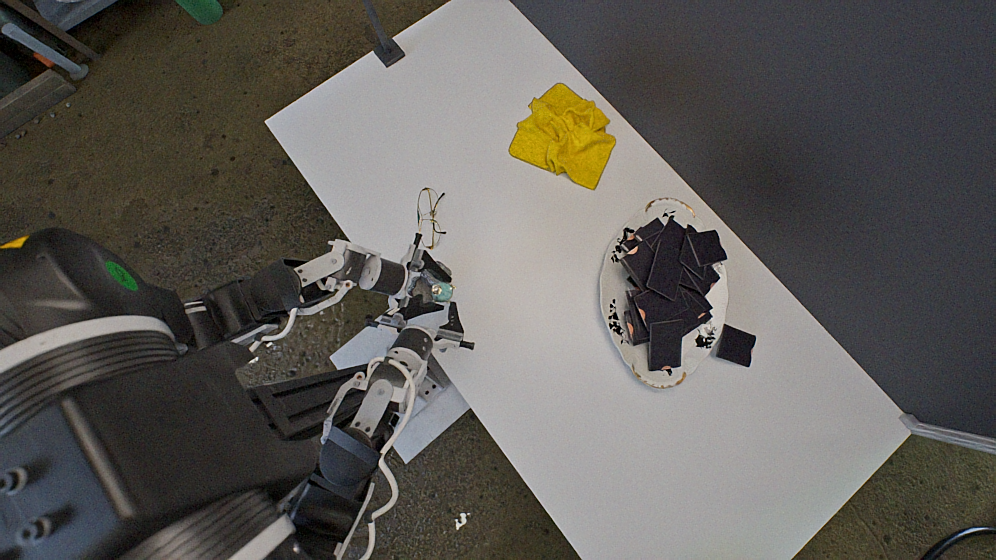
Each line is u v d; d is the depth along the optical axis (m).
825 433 0.663
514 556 1.243
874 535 1.243
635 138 0.789
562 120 0.769
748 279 0.723
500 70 0.827
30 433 0.173
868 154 0.446
